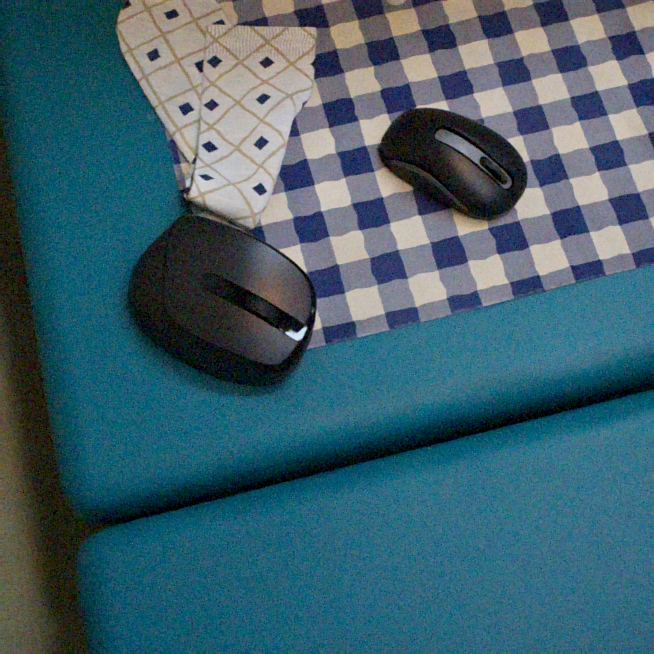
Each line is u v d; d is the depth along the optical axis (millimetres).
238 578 670
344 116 785
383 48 805
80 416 712
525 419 735
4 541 720
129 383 718
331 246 748
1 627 668
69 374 724
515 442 696
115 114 794
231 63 800
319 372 716
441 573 666
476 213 740
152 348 727
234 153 769
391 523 678
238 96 786
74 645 843
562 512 677
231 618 661
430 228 750
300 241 750
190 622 661
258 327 690
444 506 681
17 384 865
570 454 690
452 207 750
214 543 678
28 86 806
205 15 819
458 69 796
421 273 738
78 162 781
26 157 787
